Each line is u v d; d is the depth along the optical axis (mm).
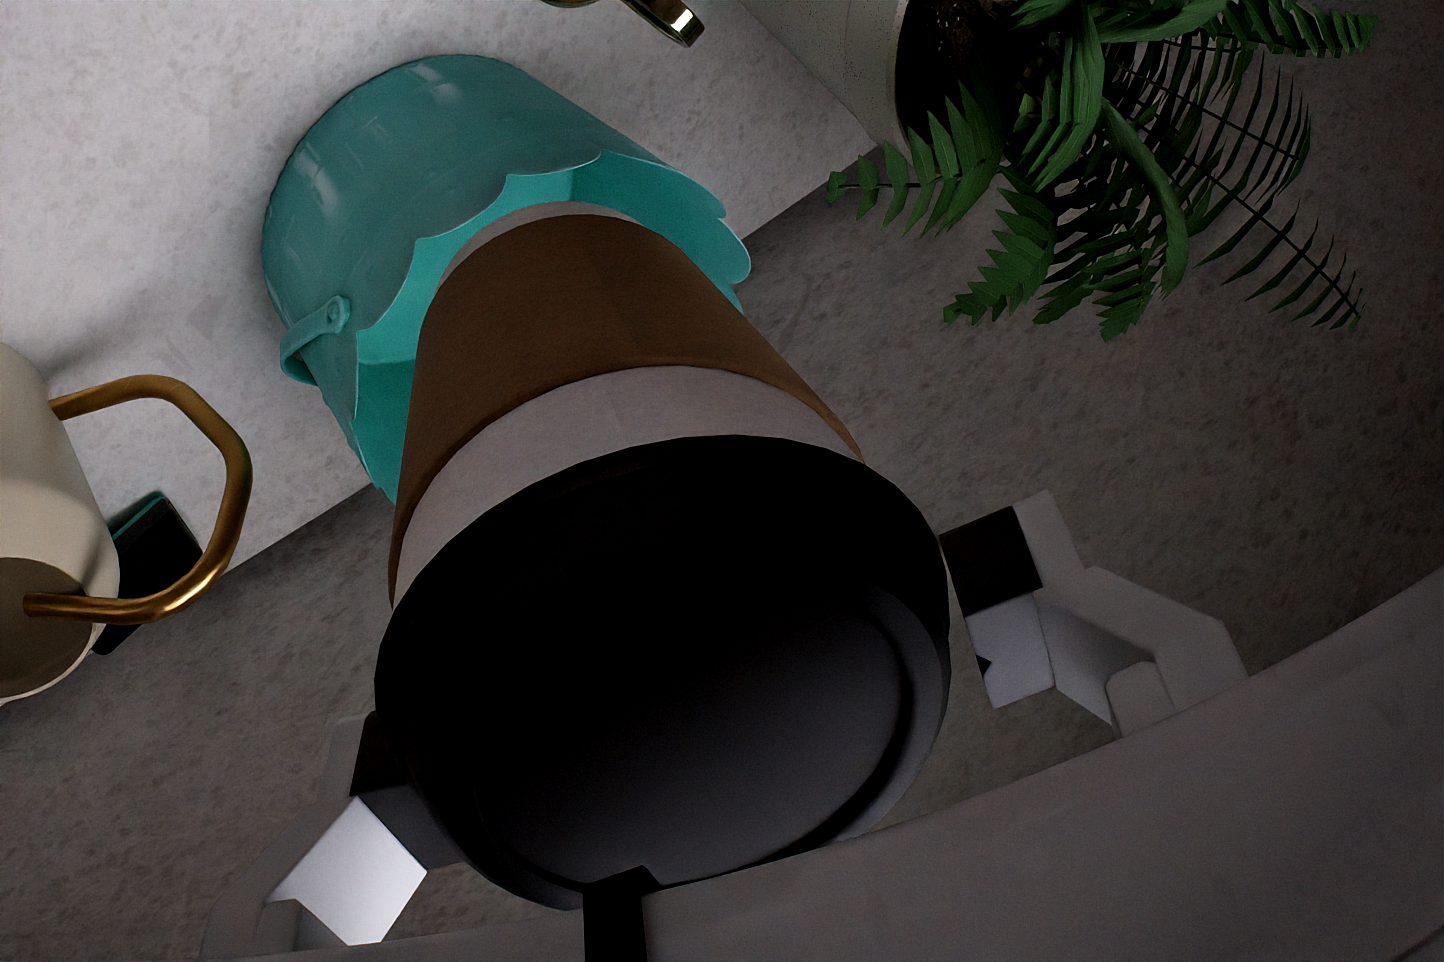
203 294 554
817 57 564
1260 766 78
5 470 422
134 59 484
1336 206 646
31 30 454
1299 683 83
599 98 624
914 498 597
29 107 468
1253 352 594
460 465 139
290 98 532
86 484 469
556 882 126
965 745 490
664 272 173
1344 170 664
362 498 686
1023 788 91
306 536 675
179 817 553
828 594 115
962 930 80
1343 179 659
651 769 124
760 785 126
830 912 88
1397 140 666
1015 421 613
